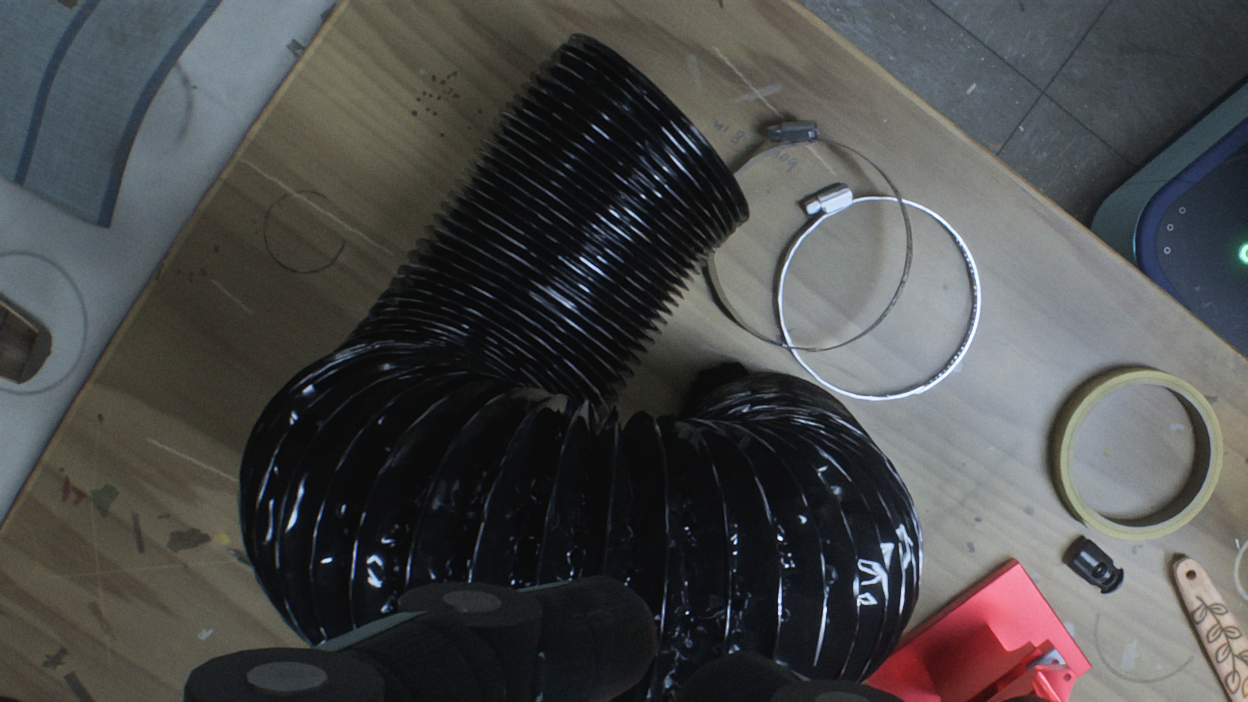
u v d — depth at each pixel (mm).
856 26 1362
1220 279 1209
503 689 166
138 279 548
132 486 540
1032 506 631
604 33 559
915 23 1375
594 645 186
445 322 459
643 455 362
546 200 466
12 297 535
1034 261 614
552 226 459
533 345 473
